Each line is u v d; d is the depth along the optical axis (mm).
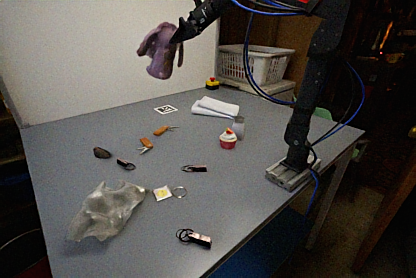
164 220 527
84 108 1099
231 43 2621
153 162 741
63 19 912
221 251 458
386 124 3163
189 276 412
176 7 1210
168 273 417
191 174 686
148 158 762
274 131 959
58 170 695
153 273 417
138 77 1224
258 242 1204
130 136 902
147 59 1217
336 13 451
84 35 980
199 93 1435
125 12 1053
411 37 3309
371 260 1360
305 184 651
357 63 2665
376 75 2560
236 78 1934
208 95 1400
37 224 1076
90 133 921
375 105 2658
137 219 529
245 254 1141
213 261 439
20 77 895
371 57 2571
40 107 977
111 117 1072
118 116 1084
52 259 440
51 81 966
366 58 2614
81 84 1048
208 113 1089
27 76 908
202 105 1094
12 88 892
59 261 437
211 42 1465
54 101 1003
